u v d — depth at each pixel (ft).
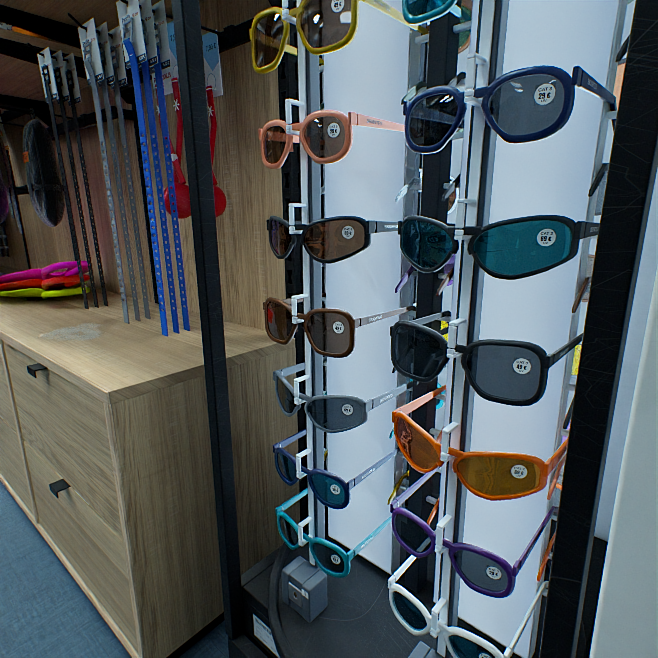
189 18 1.385
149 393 2.480
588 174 1.173
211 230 1.562
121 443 2.408
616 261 0.751
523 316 1.353
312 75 1.349
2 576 3.693
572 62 1.150
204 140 1.487
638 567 0.795
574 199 1.204
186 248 4.026
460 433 1.237
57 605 3.412
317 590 1.732
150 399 2.490
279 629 1.675
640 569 0.793
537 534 1.309
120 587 2.827
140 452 2.500
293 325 1.541
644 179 0.706
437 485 2.690
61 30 3.609
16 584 3.612
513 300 1.363
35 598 3.478
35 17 3.476
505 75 0.949
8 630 3.223
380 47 1.490
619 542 0.807
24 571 3.738
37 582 3.625
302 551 2.096
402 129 1.442
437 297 1.565
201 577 2.986
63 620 3.288
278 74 2.885
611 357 0.784
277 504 3.432
